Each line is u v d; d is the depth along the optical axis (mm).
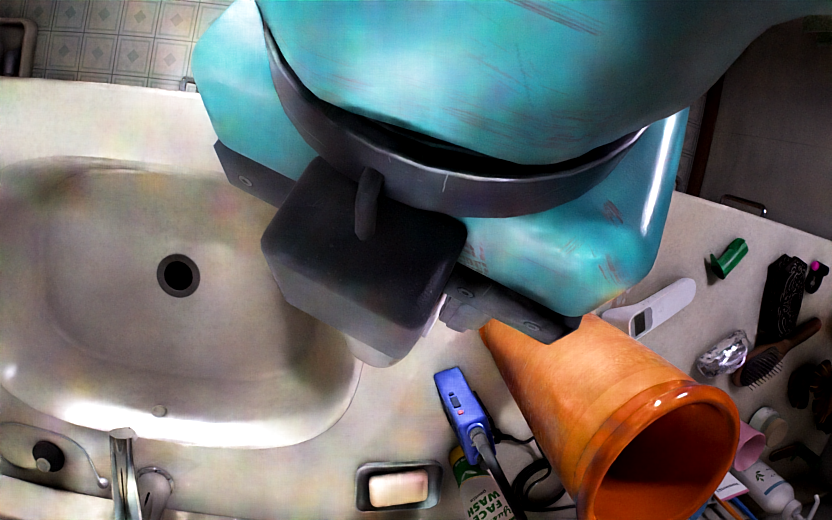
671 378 320
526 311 112
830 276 706
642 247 79
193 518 577
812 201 1012
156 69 1104
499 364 498
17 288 534
